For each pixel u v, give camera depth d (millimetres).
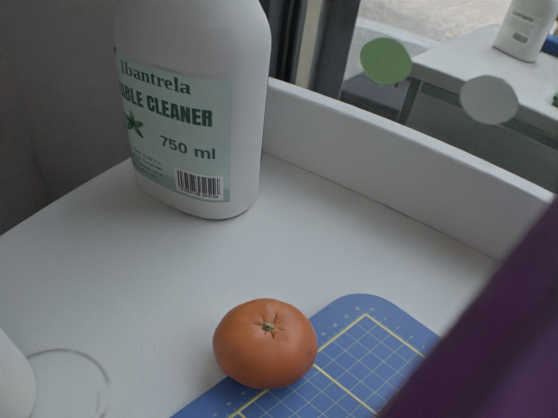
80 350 240
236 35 198
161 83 224
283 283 286
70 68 465
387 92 1625
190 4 184
